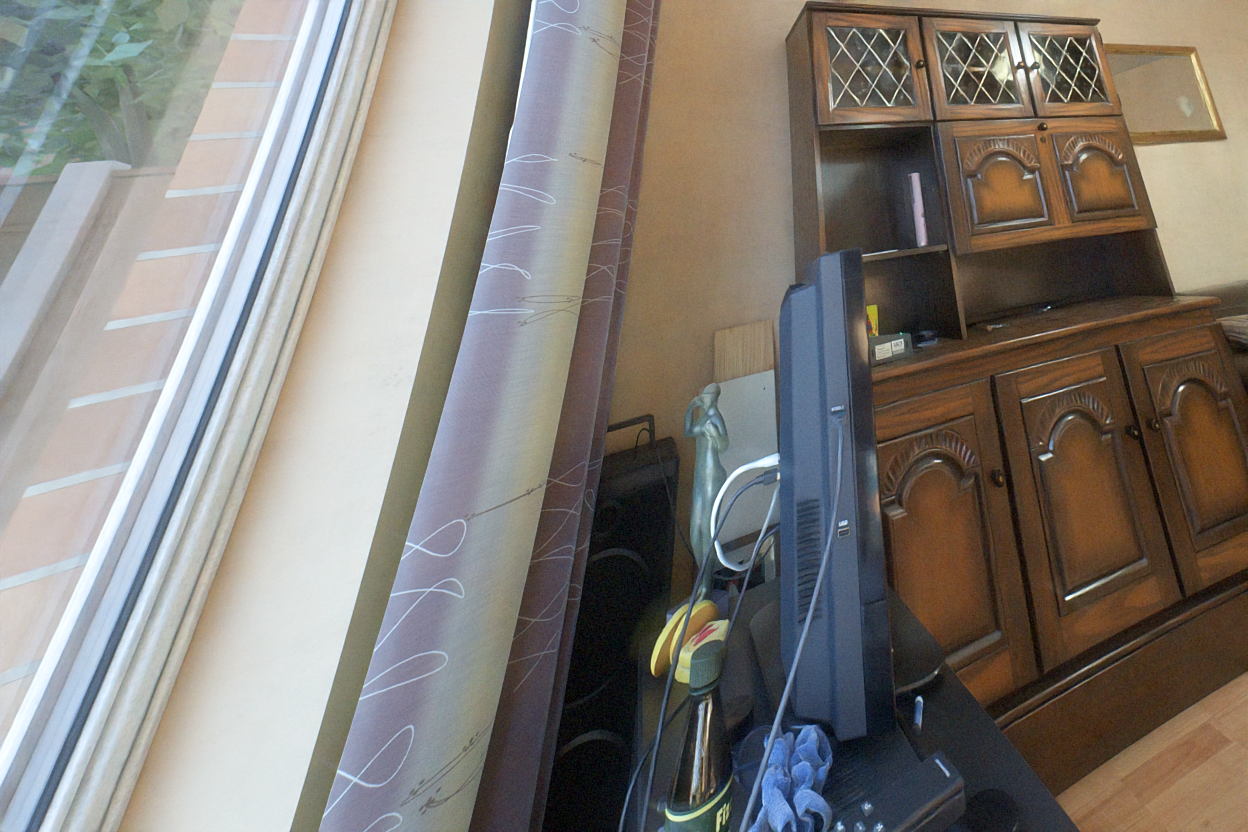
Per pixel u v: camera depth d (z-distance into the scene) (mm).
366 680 714
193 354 745
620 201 1218
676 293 1717
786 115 2063
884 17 1989
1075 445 1527
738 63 2071
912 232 2006
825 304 818
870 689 682
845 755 684
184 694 708
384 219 897
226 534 743
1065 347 1651
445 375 983
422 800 735
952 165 1860
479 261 1107
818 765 650
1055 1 2879
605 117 1100
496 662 817
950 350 1531
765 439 1593
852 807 627
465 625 784
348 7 931
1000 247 1812
